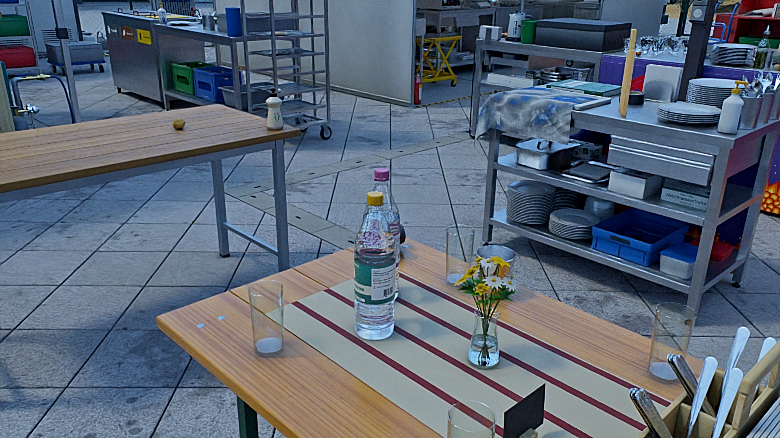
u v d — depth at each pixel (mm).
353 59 7586
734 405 988
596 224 3160
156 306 2953
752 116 2659
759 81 2693
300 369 1196
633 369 1214
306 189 4505
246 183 4606
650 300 3075
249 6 8838
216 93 6102
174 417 2240
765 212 4191
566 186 3140
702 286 2804
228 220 3941
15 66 8231
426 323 1351
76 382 2422
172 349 2628
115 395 2350
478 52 5594
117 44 7226
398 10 6874
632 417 1082
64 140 2556
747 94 2723
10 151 2398
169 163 2482
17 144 2488
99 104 6999
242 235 3240
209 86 6248
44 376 2455
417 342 1282
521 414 979
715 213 2661
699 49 4109
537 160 3283
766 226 3979
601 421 1071
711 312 2981
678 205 2843
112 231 3756
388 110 6983
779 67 3985
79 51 8647
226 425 2204
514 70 6009
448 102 7438
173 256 3450
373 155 5334
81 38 10267
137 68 7007
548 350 1266
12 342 2668
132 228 3802
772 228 3950
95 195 4321
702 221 2707
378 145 5629
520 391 1140
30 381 2426
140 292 3082
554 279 3264
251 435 1337
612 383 1169
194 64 6750
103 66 9436
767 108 2743
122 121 2872
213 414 2256
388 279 1243
